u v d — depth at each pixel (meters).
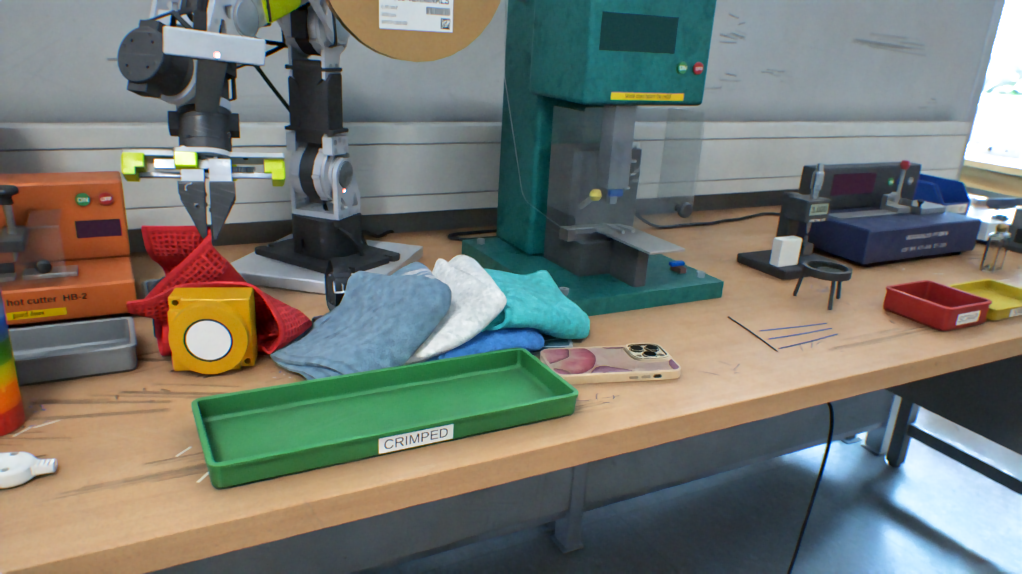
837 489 2.199
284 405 0.721
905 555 1.928
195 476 0.611
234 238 1.240
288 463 0.614
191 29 0.763
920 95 1.924
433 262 1.199
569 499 1.814
